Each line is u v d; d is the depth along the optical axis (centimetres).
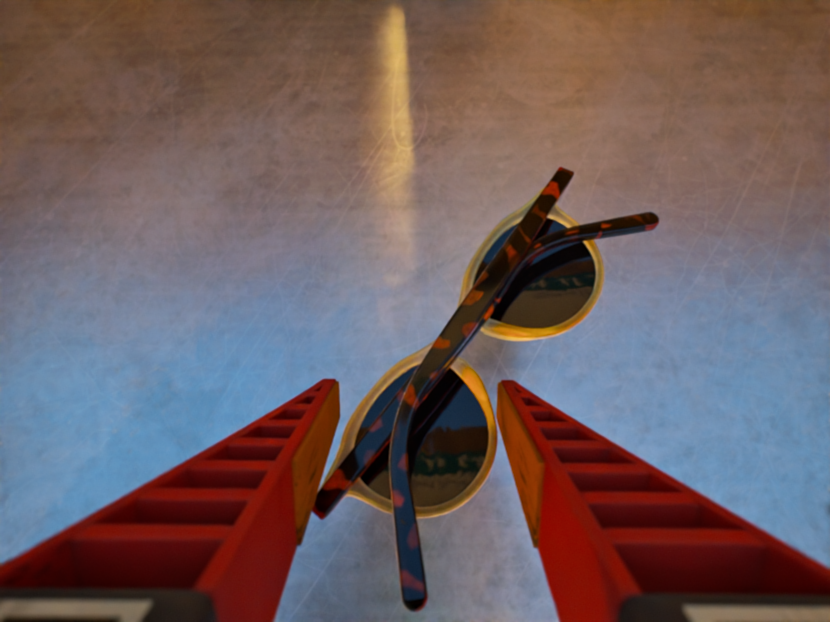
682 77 28.5
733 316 23.5
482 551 20.4
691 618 5.4
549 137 27.4
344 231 25.8
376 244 25.5
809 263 24.3
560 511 8.2
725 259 24.5
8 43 31.3
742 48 29.1
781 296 23.8
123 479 21.9
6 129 28.9
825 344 22.9
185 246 25.9
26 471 22.2
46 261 25.8
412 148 27.5
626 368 22.8
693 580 6.9
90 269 25.6
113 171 27.6
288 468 9.0
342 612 19.8
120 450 22.4
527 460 10.2
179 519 7.9
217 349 23.8
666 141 27.1
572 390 22.6
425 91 28.8
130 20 31.6
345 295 24.6
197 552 6.8
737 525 7.2
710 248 24.8
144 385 23.4
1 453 22.5
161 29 31.3
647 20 30.1
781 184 25.9
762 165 26.3
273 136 28.1
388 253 25.3
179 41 30.9
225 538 6.8
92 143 28.4
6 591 5.7
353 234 25.8
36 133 28.8
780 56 28.8
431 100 28.6
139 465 22.1
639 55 29.2
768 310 23.6
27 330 24.5
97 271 25.5
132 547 6.8
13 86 30.1
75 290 25.2
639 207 25.7
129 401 23.1
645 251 24.8
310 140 27.9
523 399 12.8
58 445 22.5
